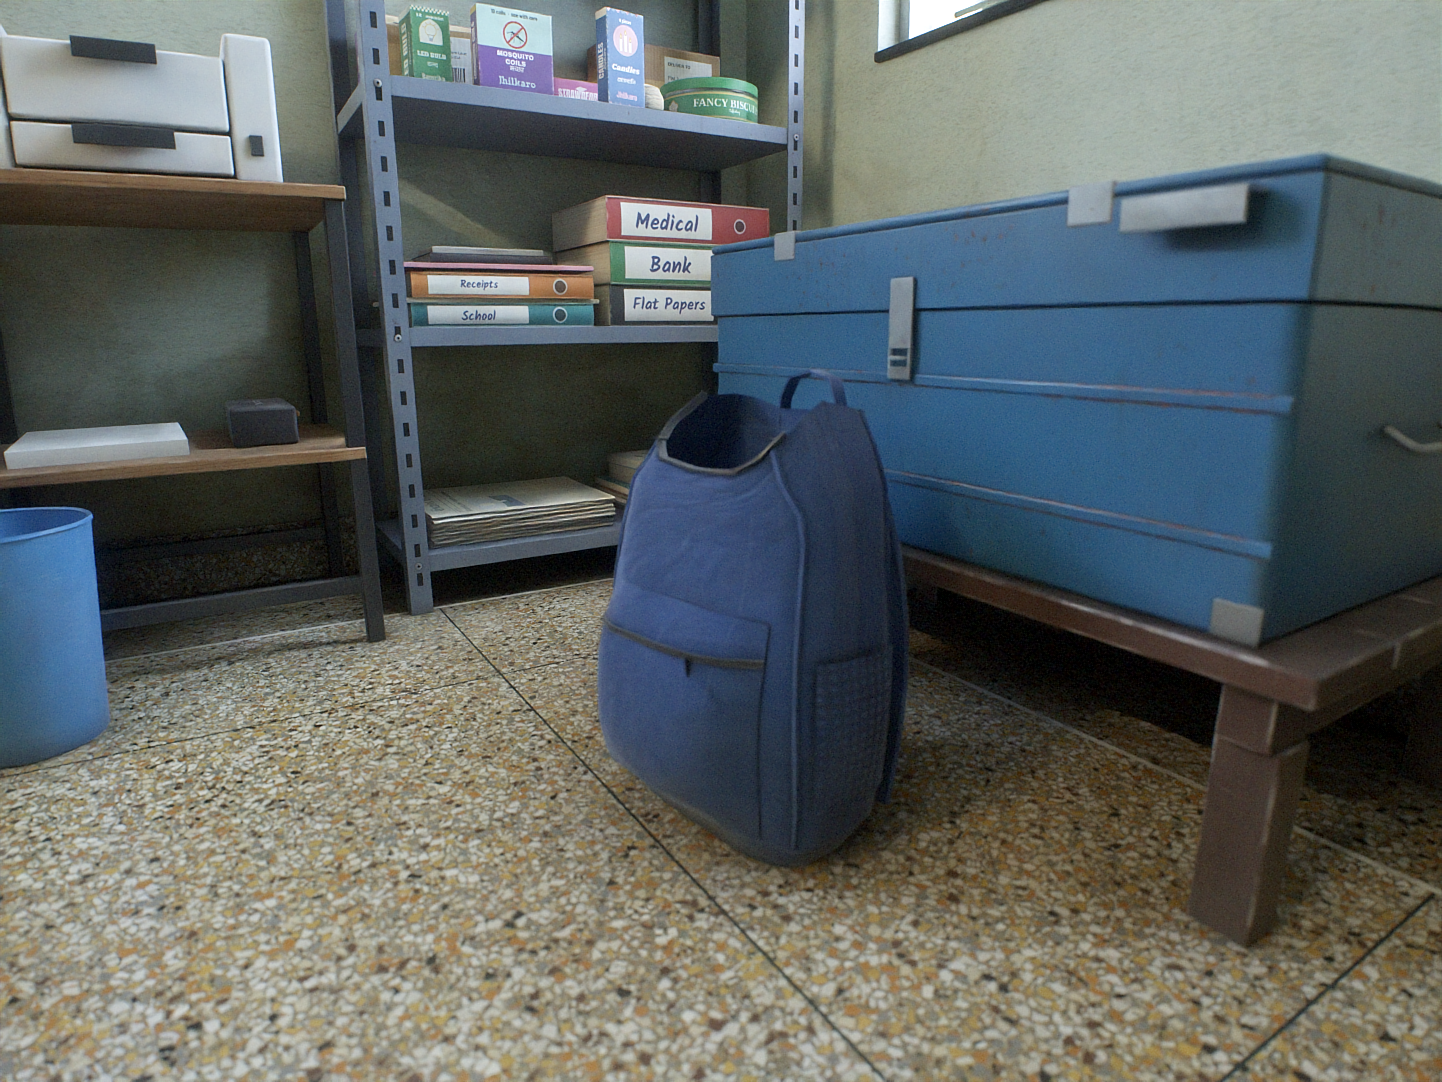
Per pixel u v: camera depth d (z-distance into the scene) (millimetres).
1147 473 645
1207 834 650
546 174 1735
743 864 751
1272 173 539
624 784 887
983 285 752
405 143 1585
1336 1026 559
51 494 1406
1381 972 606
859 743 706
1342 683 564
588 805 847
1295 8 976
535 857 762
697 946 650
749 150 1671
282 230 1470
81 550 943
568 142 1585
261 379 1540
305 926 669
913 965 627
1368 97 928
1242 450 582
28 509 1011
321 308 1568
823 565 678
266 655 1246
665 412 1990
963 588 800
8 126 981
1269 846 615
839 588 683
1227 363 583
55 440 1176
